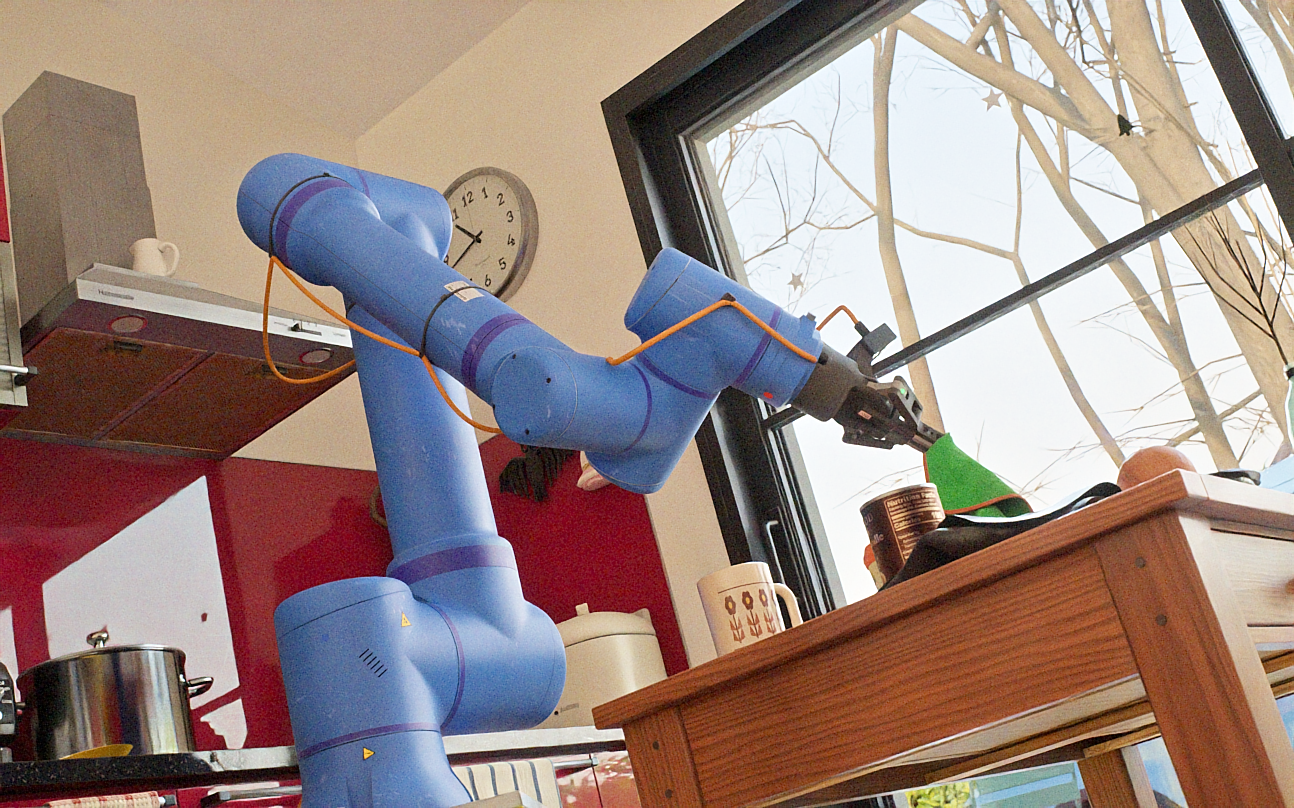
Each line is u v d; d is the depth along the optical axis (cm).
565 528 301.1
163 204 305.8
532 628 179.4
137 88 313.6
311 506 301.6
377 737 157.4
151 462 276.5
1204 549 110.8
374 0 322.0
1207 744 105.7
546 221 315.2
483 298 161.3
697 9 295.0
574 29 316.4
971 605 119.7
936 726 120.5
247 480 291.9
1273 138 220.7
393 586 166.4
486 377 154.7
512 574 181.1
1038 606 116.0
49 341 227.3
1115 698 147.9
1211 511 114.8
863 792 161.3
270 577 286.3
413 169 345.0
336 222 176.7
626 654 263.8
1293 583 126.9
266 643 279.1
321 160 190.3
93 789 180.6
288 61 335.5
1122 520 109.8
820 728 127.4
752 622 146.0
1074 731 161.0
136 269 264.2
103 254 266.6
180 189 311.1
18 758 233.1
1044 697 114.8
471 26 331.0
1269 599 119.8
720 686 133.6
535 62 322.9
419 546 178.3
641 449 159.1
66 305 219.0
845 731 125.8
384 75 341.9
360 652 160.6
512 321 157.2
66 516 258.1
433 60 339.1
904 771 169.2
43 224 266.4
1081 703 143.1
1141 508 109.0
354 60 337.0
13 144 278.6
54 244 262.9
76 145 272.5
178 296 233.3
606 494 295.2
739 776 132.2
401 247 170.7
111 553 261.9
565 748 243.0
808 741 128.1
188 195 312.2
